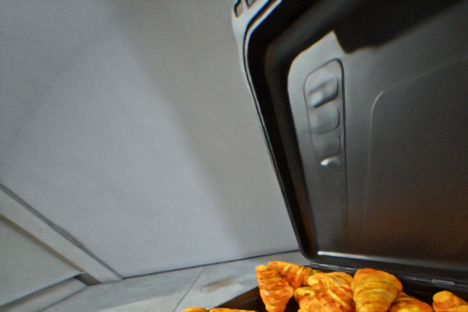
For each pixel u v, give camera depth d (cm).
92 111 41.9
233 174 57.9
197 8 36.7
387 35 16.0
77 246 59.4
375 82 18.5
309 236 42.1
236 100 46.9
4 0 31.3
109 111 42.6
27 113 39.8
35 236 54.3
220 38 39.8
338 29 17.1
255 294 36.4
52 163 45.8
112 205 55.0
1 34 33.2
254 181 60.9
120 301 53.3
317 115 23.1
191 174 55.0
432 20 14.4
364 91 19.4
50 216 52.8
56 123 41.7
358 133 22.5
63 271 60.9
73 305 54.0
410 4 14.3
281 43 19.5
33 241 55.9
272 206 68.3
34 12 32.7
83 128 43.3
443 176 21.5
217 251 75.0
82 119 42.3
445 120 18.0
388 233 31.3
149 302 50.8
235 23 18.2
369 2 15.2
